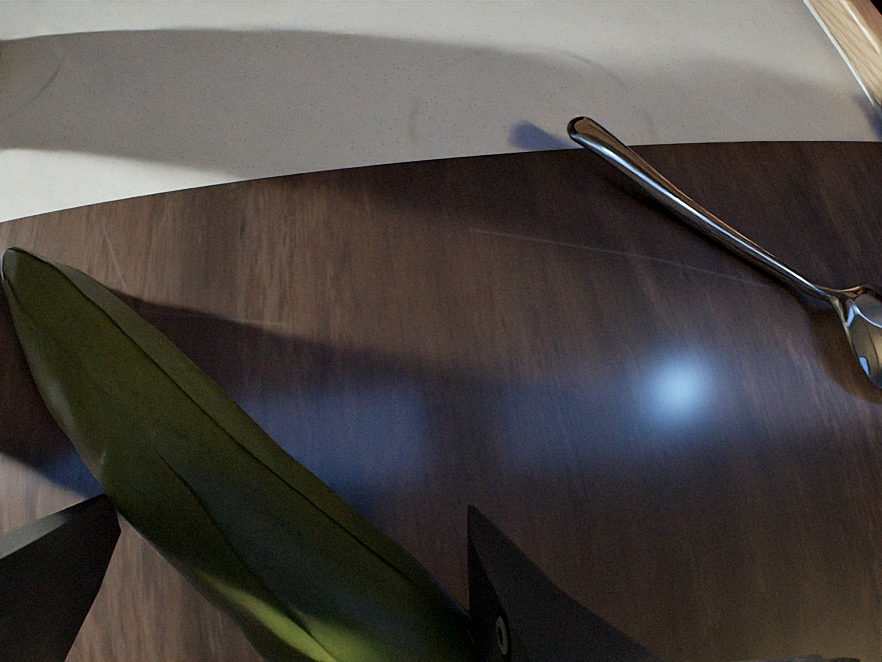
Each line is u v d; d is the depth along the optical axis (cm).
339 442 14.9
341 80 20.6
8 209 17.6
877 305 16.3
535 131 20.1
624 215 18.4
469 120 20.1
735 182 19.4
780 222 18.8
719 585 14.0
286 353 15.8
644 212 18.5
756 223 18.7
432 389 15.7
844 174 20.1
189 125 19.4
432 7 22.6
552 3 23.2
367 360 15.9
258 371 15.5
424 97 20.4
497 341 16.4
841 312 16.4
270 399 15.2
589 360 16.3
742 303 17.4
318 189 18.1
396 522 14.2
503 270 17.3
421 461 14.9
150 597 12.9
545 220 18.1
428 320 16.5
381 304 16.6
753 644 13.3
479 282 17.1
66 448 14.2
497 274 17.2
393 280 16.9
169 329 15.8
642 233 18.2
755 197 19.2
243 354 15.7
